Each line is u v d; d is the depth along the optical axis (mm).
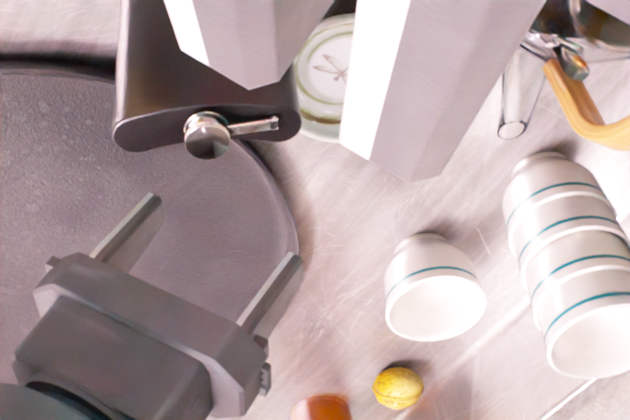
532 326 797
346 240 737
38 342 453
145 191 677
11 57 595
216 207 694
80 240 704
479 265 772
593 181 660
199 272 740
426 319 751
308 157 675
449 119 67
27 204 675
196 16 76
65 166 654
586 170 668
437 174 84
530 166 675
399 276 707
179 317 460
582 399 738
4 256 709
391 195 708
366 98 71
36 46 591
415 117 69
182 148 652
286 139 501
